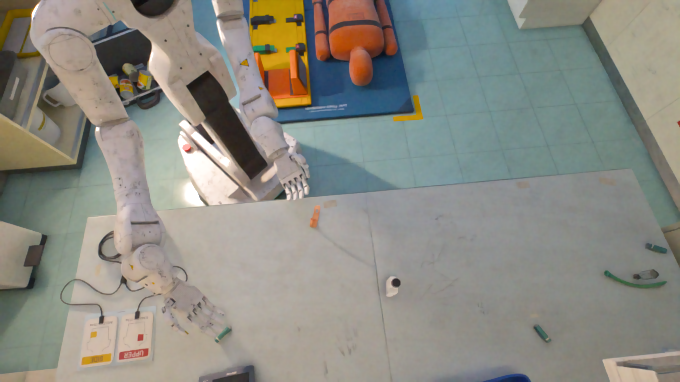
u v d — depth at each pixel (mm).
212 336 849
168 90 1023
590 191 1053
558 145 2057
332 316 918
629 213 1024
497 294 936
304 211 1037
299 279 957
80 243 1847
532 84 2238
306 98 2121
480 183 1067
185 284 855
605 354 875
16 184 1990
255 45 2245
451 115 2149
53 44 667
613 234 999
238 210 1040
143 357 880
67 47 685
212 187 1555
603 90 2214
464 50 2359
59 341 1656
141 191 850
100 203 1938
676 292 934
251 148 1422
